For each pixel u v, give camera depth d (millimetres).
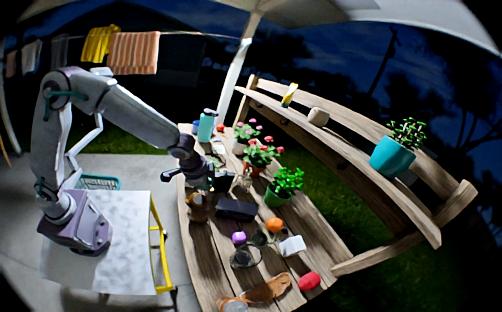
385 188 234
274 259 411
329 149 524
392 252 225
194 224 457
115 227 405
